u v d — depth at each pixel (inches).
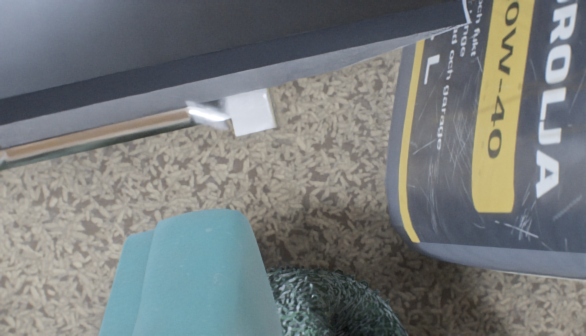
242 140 15.12
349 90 15.46
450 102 13.50
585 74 10.53
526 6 11.97
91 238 14.64
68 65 8.91
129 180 14.77
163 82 9.35
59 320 14.52
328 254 15.33
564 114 10.81
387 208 15.53
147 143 14.84
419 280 15.61
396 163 14.99
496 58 12.48
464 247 13.54
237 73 9.65
